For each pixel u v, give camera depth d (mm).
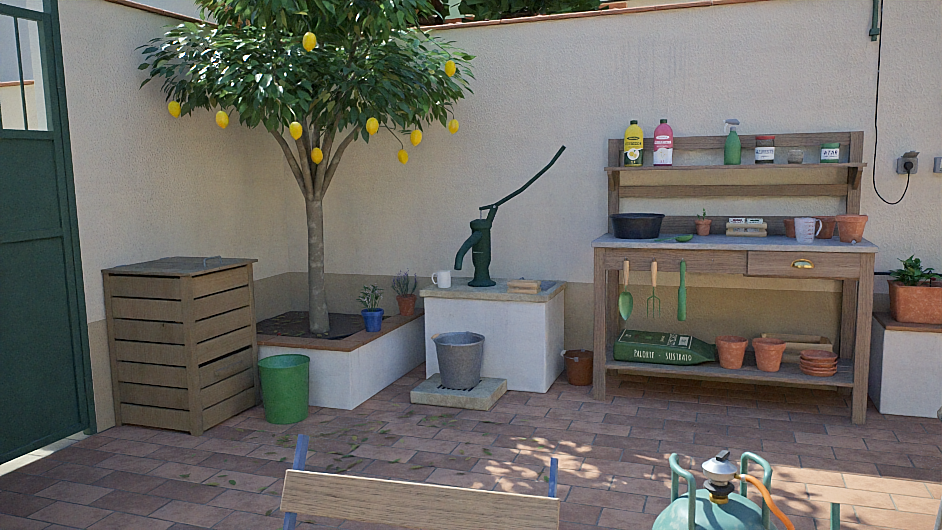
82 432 3537
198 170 4146
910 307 3517
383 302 4814
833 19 3706
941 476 2859
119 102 3597
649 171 4117
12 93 4358
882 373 3540
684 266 3579
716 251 3551
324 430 3496
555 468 989
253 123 3538
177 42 3694
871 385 3773
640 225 3766
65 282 3349
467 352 3812
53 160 3274
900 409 3533
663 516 1702
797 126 3828
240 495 2818
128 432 3524
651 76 4045
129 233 3679
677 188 4030
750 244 3471
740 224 3816
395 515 1019
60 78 3277
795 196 3876
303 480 1070
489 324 4039
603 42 4110
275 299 4891
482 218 4498
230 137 4405
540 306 3923
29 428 3196
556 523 961
